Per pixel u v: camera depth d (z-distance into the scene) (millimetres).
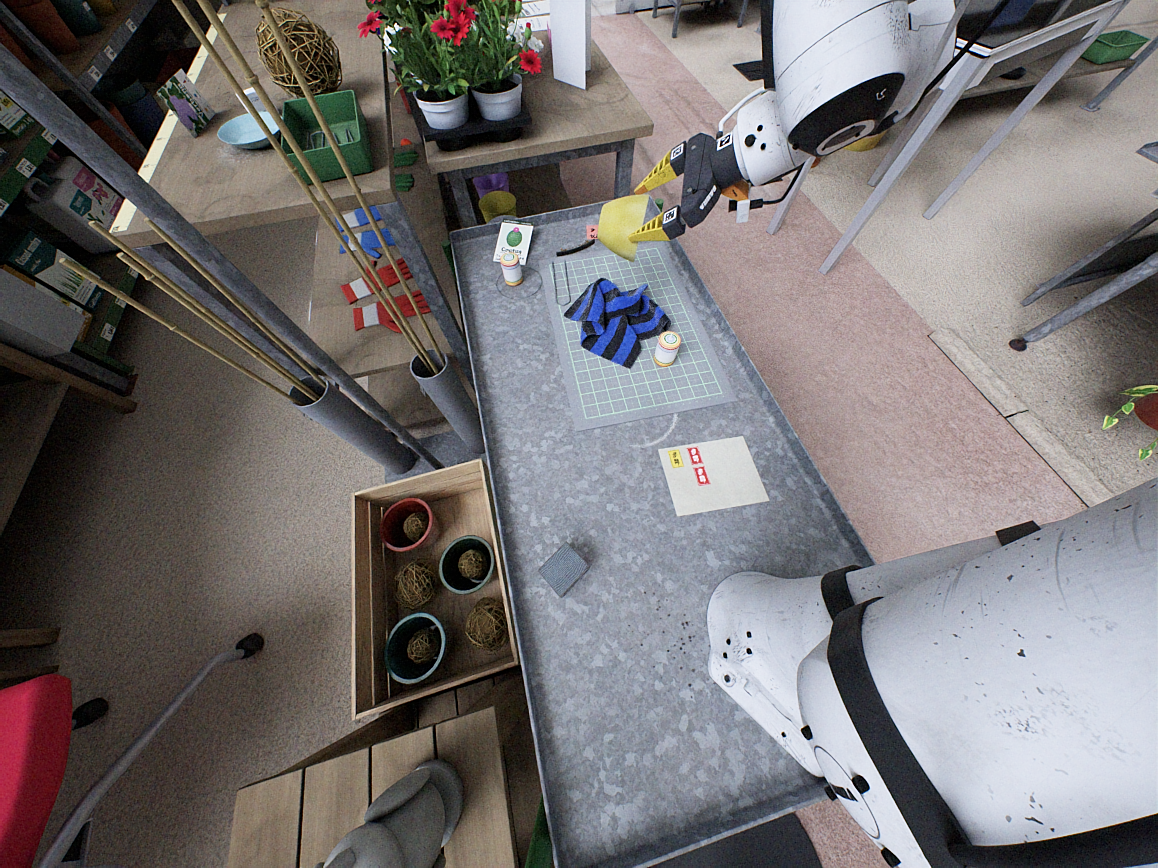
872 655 166
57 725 639
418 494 1142
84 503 1278
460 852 508
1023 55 1126
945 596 160
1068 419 1324
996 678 132
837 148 372
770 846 836
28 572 1177
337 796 538
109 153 371
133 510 1262
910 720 144
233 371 1525
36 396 1224
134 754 714
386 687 926
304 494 1272
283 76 691
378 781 544
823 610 291
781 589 367
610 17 3176
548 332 724
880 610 186
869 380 1421
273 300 1710
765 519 547
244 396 1466
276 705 999
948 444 1293
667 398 644
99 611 1119
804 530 538
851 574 297
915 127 1742
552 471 590
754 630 383
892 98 310
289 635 1075
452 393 962
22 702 632
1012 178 1981
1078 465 1209
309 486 1285
